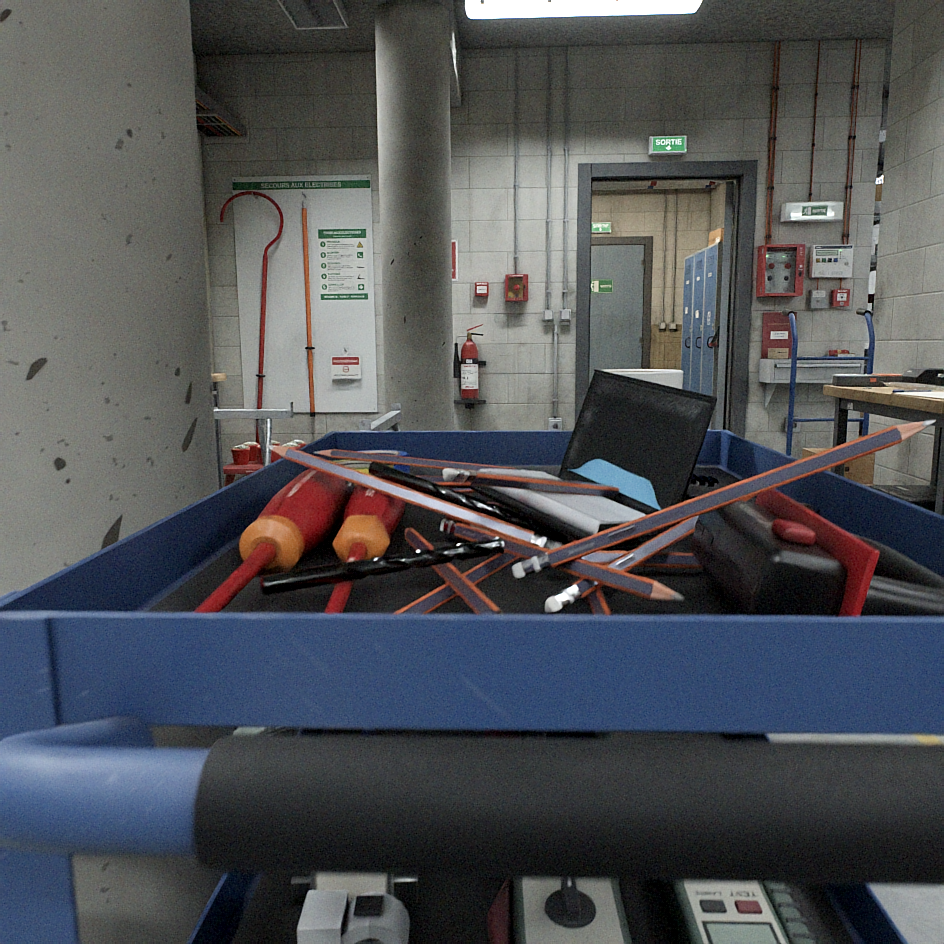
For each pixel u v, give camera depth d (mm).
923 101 3396
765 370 5069
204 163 5136
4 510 517
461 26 4605
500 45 4903
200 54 5010
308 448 669
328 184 5112
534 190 5079
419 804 158
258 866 161
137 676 253
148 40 565
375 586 387
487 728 251
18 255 504
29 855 261
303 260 5197
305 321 5260
